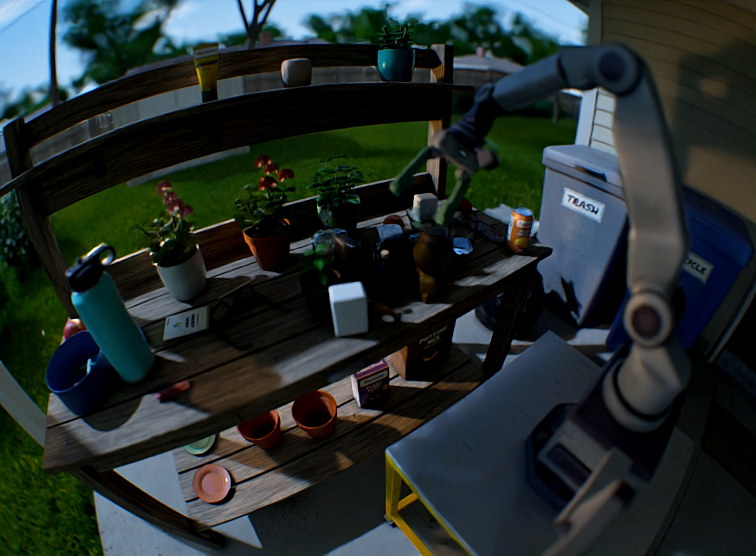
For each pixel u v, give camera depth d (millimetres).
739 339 1080
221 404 449
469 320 1847
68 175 466
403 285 728
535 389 614
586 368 647
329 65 752
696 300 989
